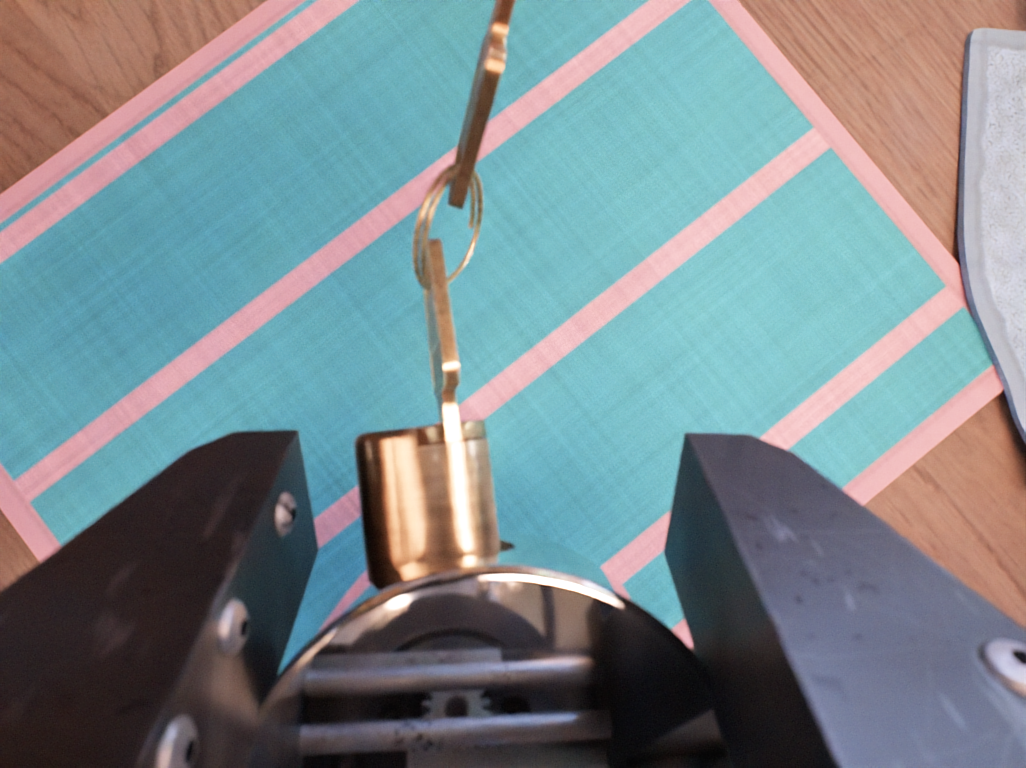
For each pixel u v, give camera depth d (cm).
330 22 19.6
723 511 8.5
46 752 5.7
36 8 19.9
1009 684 6.3
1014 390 18.9
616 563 18.7
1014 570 19.2
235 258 19.1
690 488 9.8
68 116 19.7
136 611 7.1
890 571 7.6
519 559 9.3
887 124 20.0
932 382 19.1
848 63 20.1
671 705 8.8
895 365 19.2
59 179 19.2
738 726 7.9
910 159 20.0
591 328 19.1
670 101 19.6
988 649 6.6
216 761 7.2
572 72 19.6
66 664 6.5
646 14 19.8
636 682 8.8
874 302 19.3
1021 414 18.9
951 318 19.3
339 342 19.0
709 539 9.0
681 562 10.3
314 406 18.9
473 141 9.2
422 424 18.9
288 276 19.1
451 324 9.5
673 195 19.4
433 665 8.6
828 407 19.1
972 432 19.4
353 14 19.7
